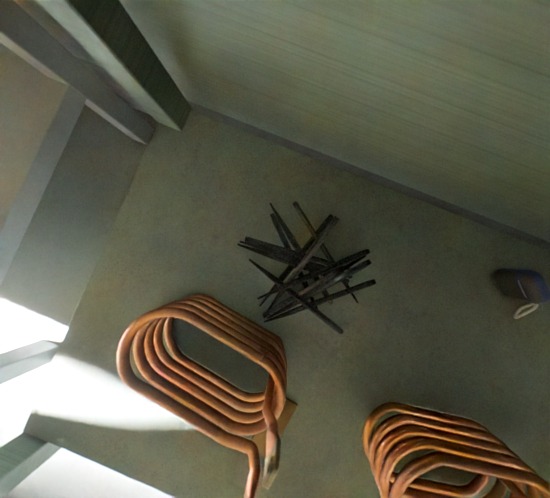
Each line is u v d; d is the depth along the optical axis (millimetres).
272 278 274
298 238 316
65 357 309
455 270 313
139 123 467
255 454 211
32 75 332
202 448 302
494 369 305
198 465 301
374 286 312
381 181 389
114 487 471
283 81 252
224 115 381
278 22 189
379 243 315
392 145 285
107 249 317
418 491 270
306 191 320
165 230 318
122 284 314
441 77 180
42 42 286
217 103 352
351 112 257
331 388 305
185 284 314
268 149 324
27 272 496
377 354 307
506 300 310
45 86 331
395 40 167
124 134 512
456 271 313
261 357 225
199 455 301
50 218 502
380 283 312
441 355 307
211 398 258
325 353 308
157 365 259
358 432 302
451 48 158
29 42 275
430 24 150
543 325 308
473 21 140
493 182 278
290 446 301
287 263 290
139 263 316
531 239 380
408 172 330
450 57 164
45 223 502
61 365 309
